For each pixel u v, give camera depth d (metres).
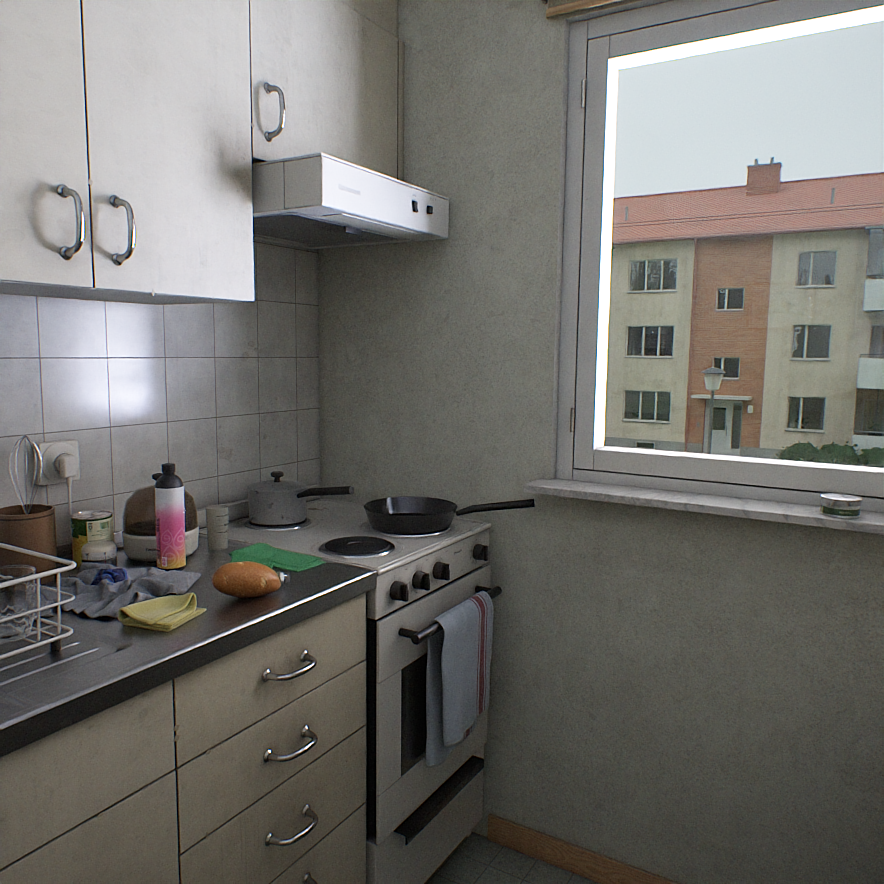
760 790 1.671
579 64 1.748
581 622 1.855
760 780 1.669
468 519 1.994
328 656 1.408
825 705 1.584
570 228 1.799
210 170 1.433
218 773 1.187
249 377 1.968
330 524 1.879
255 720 1.251
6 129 1.104
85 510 1.589
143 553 1.503
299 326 2.119
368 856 1.586
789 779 1.637
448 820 1.847
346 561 1.546
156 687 1.071
